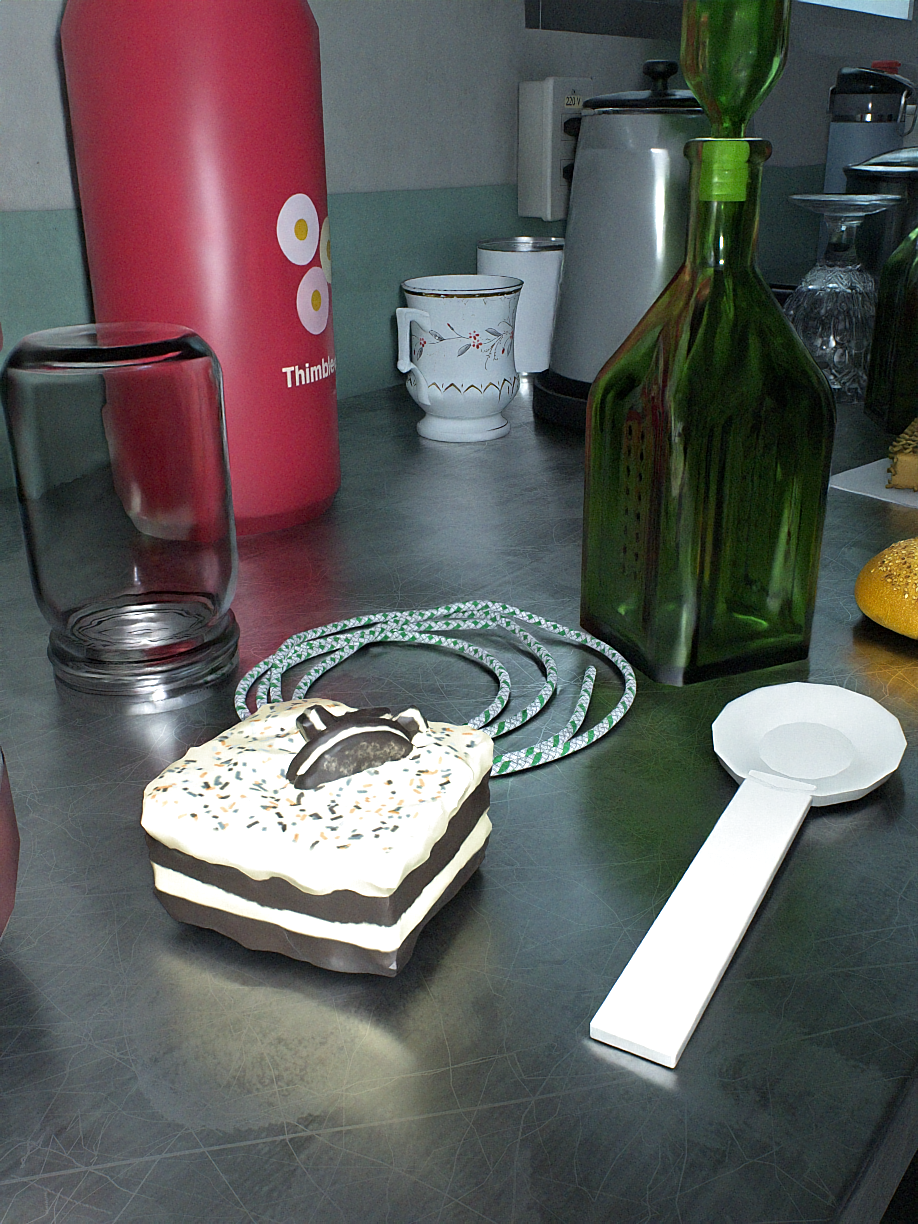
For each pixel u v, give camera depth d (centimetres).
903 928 32.1
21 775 40.1
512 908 33.1
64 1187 24.5
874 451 77.6
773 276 111.3
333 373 64.7
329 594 55.2
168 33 53.0
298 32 56.1
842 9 162.7
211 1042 28.4
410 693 45.6
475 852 33.5
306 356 61.3
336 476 66.5
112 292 58.9
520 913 32.9
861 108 126.7
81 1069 27.6
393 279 95.7
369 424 85.7
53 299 71.7
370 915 29.2
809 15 154.9
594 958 31.1
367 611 53.2
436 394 79.1
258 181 56.5
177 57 53.3
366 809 30.6
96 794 39.0
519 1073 27.4
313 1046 28.3
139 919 32.8
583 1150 25.3
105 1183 24.6
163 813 30.6
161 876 31.8
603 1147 25.4
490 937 32.0
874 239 105.8
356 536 62.8
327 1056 27.9
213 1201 24.2
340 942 29.9
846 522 64.1
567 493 69.5
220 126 54.8
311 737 33.0
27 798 38.8
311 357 61.8
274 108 55.9
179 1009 29.5
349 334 93.1
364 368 95.4
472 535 62.7
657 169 76.8
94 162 56.6
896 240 104.2
